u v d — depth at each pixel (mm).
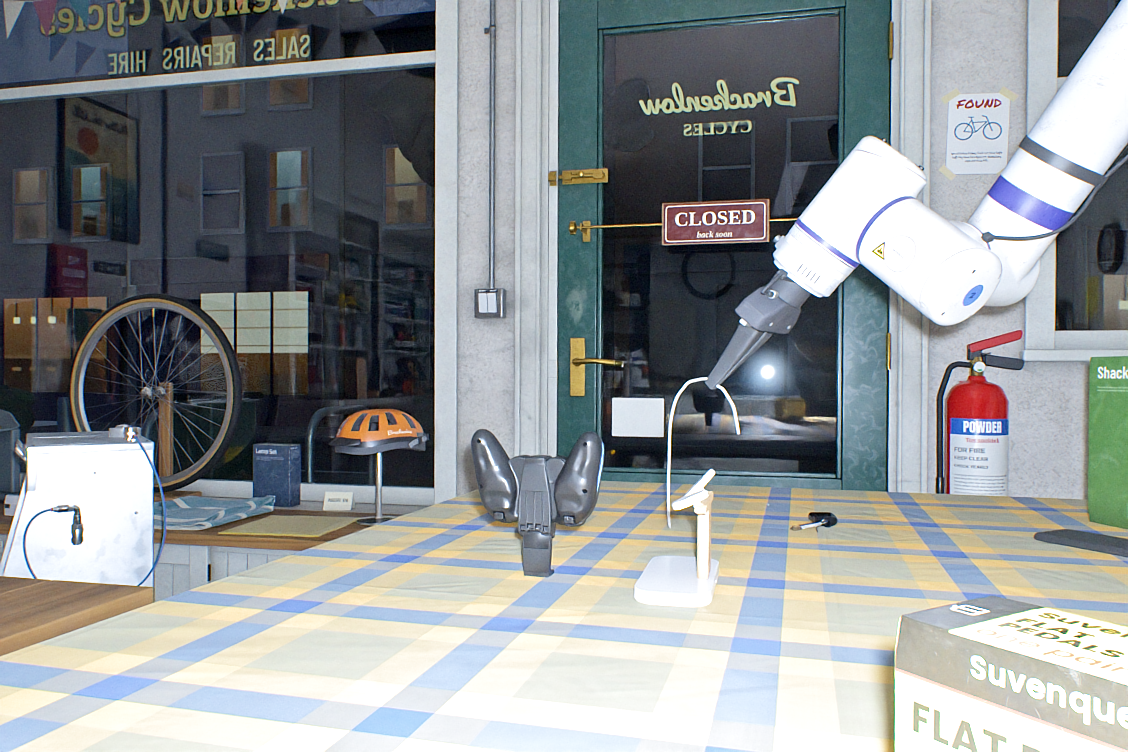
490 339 2491
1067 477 2143
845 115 2259
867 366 2251
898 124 2228
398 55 2739
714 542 1132
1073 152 965
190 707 563
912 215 985
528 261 2446
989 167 2178
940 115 2205
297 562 1000
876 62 2240
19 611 906
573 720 545
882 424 2244
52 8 2799
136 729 528
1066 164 970
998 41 2172
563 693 591
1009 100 2166
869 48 2244
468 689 598
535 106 2438
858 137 2252
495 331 2487
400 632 730
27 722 538
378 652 677
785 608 811
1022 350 2153
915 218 981
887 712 560
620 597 848
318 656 667
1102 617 785
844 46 2266
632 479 2398
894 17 2228
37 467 1706
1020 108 2162
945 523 1287
